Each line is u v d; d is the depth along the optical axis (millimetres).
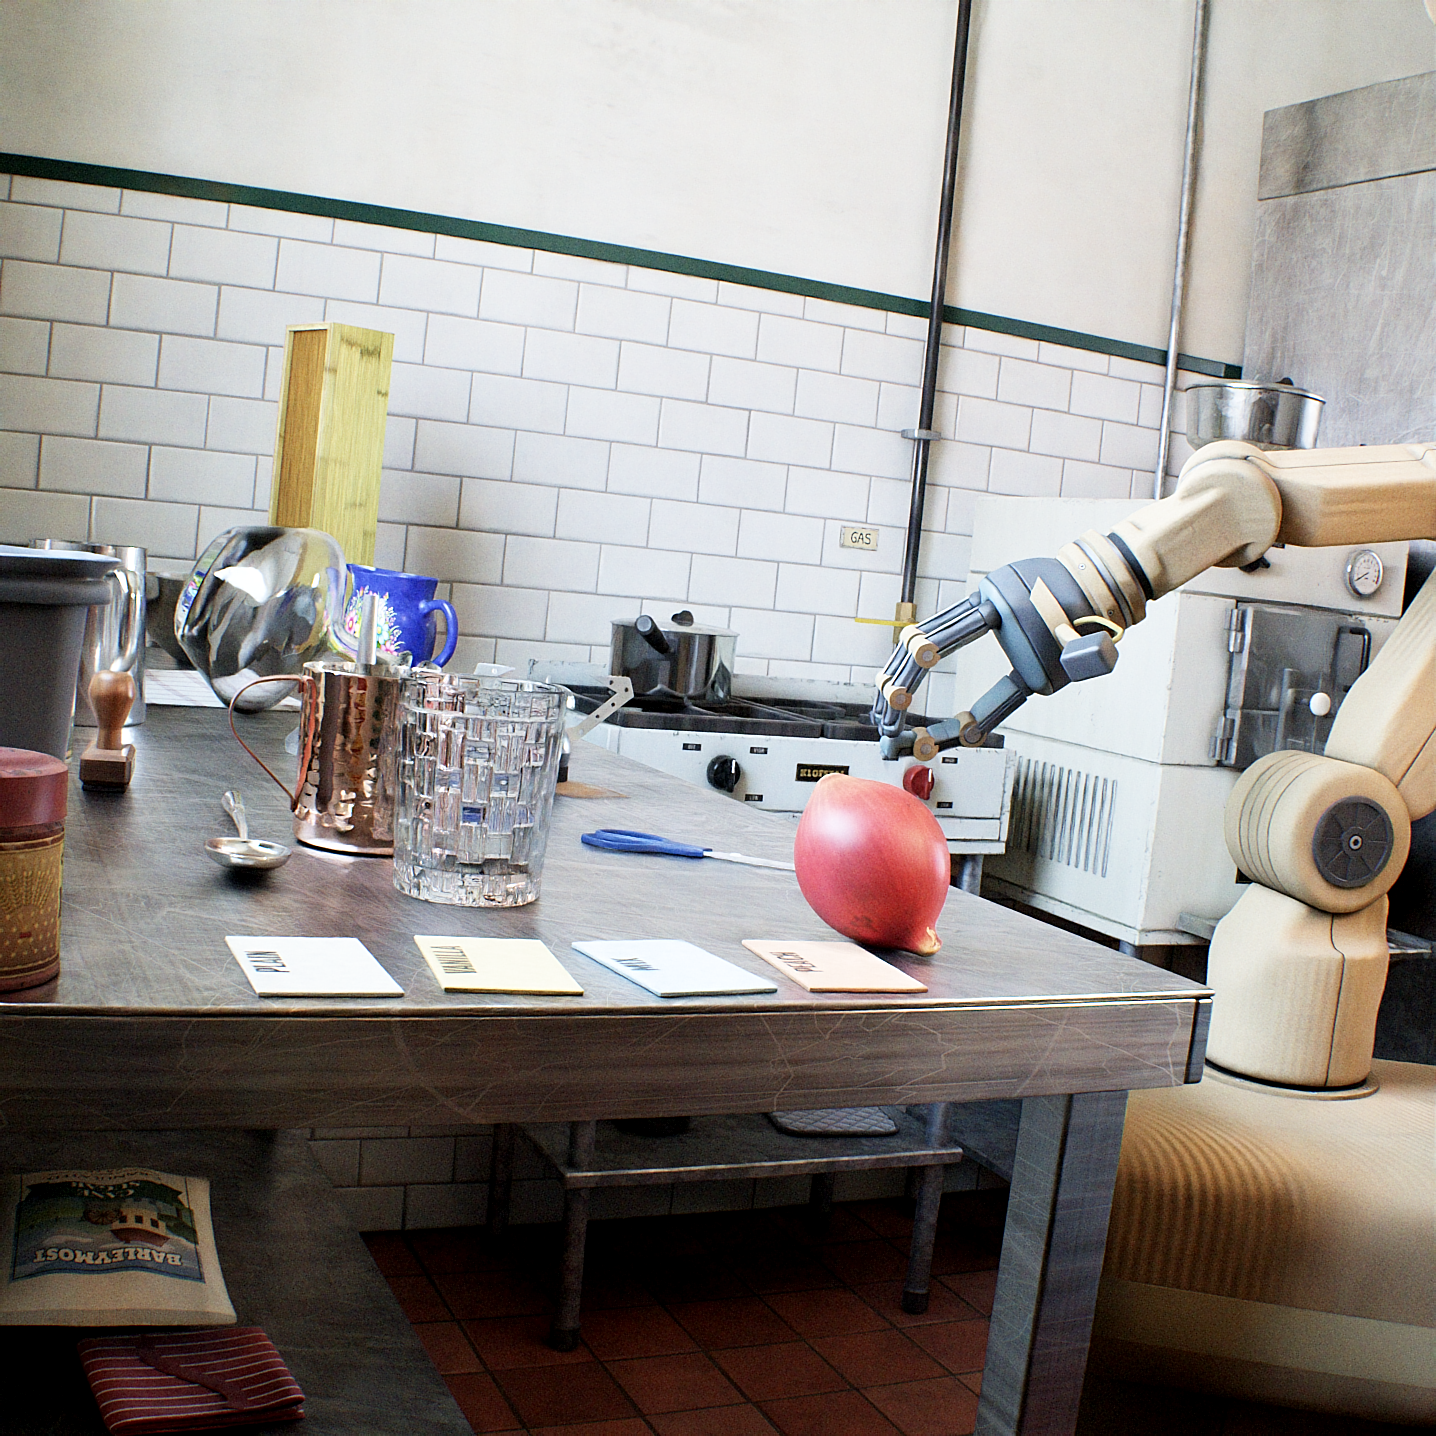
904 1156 2428
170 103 2259
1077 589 942
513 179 2477
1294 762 988
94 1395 1577
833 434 2744
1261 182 2999
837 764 2292
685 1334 2348
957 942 812
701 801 1206
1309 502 948
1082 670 893
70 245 2227
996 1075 713
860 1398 2199
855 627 2800
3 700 749
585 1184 2223
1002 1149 2705
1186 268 3000
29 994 558
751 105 2617
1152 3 2907
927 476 2823
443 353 2464
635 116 2542
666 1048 647
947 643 947
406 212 2411
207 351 2324
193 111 2274
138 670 1286
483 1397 2098
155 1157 2246
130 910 695
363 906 756
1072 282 2901
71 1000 558
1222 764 2393
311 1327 1811
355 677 863
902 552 2821
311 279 2371
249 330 2344
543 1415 2067
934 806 2364
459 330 2470
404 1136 2583
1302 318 2895
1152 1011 745
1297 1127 896
